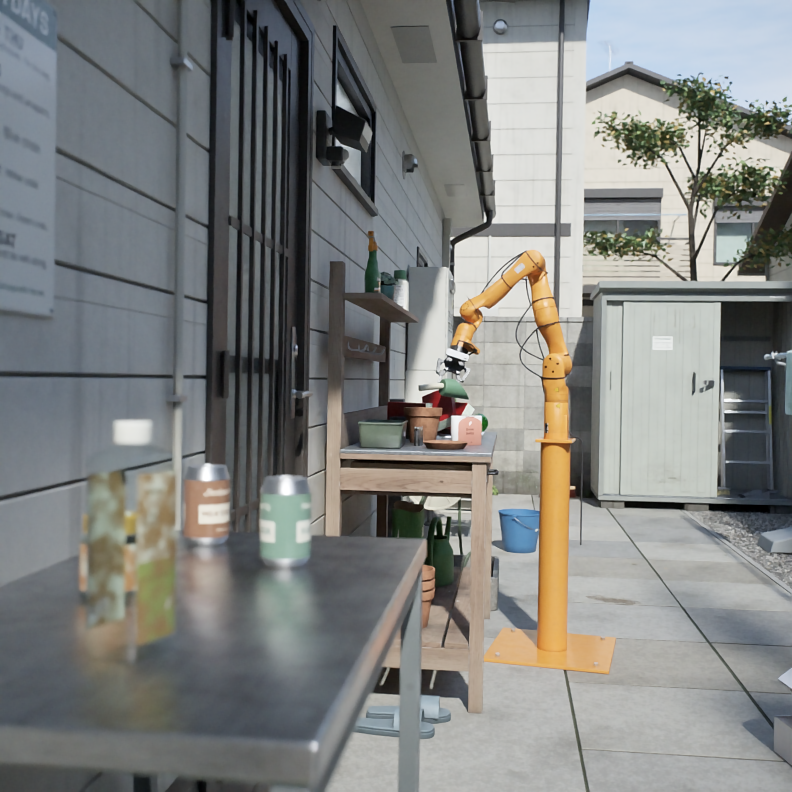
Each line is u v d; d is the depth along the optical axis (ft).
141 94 5.060
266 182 7.690
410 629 4.673
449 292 18.187
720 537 21.081
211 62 6.190
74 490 4.358
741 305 27.561
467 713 9.683
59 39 4.202
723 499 25.297
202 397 6.151
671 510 25.440
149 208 5.199
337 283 9.827
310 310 9.413
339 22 10.693
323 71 9.849
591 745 8.889
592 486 27.464
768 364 27.467
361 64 12.271
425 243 21.738
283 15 8.276
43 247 3.995
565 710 9.818
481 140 19.849
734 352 27.594
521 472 28.538
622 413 25.596
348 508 11.859
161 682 2.471
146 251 5.167
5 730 2.159
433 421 10.928
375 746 8.775
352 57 11.648
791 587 16.043
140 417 5.123
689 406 25.386
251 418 7.367
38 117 3.935
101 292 4.609
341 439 9.890
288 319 8.657
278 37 8.115
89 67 4.437
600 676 10.986
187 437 5.877
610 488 25.759
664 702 10.120
